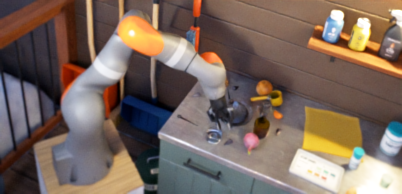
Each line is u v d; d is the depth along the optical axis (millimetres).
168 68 2601
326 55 2169
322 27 2093
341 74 2186
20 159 2715
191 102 2160
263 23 2220
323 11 2068
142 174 2469
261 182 1885
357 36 1906
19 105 2760
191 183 2063
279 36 2219
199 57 1765
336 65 2173
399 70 1862
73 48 2774
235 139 1987
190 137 1955
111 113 2711
